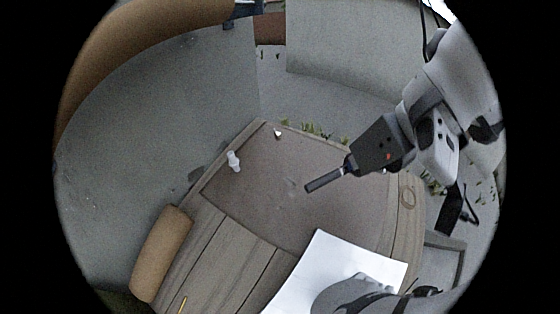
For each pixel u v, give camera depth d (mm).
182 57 206
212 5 100
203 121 352
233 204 347
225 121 436
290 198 357
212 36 238
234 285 223
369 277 196
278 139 487
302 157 438
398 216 299
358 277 202
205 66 275
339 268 229
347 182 378
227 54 313
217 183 385
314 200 351
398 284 165
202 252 269
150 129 213
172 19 74
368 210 322
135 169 199
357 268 222
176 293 179
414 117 89
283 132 509
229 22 242
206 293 199
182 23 94
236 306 188
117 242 138
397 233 269
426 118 77
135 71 127
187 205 341
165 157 273
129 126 162
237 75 391
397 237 262
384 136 136
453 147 60
